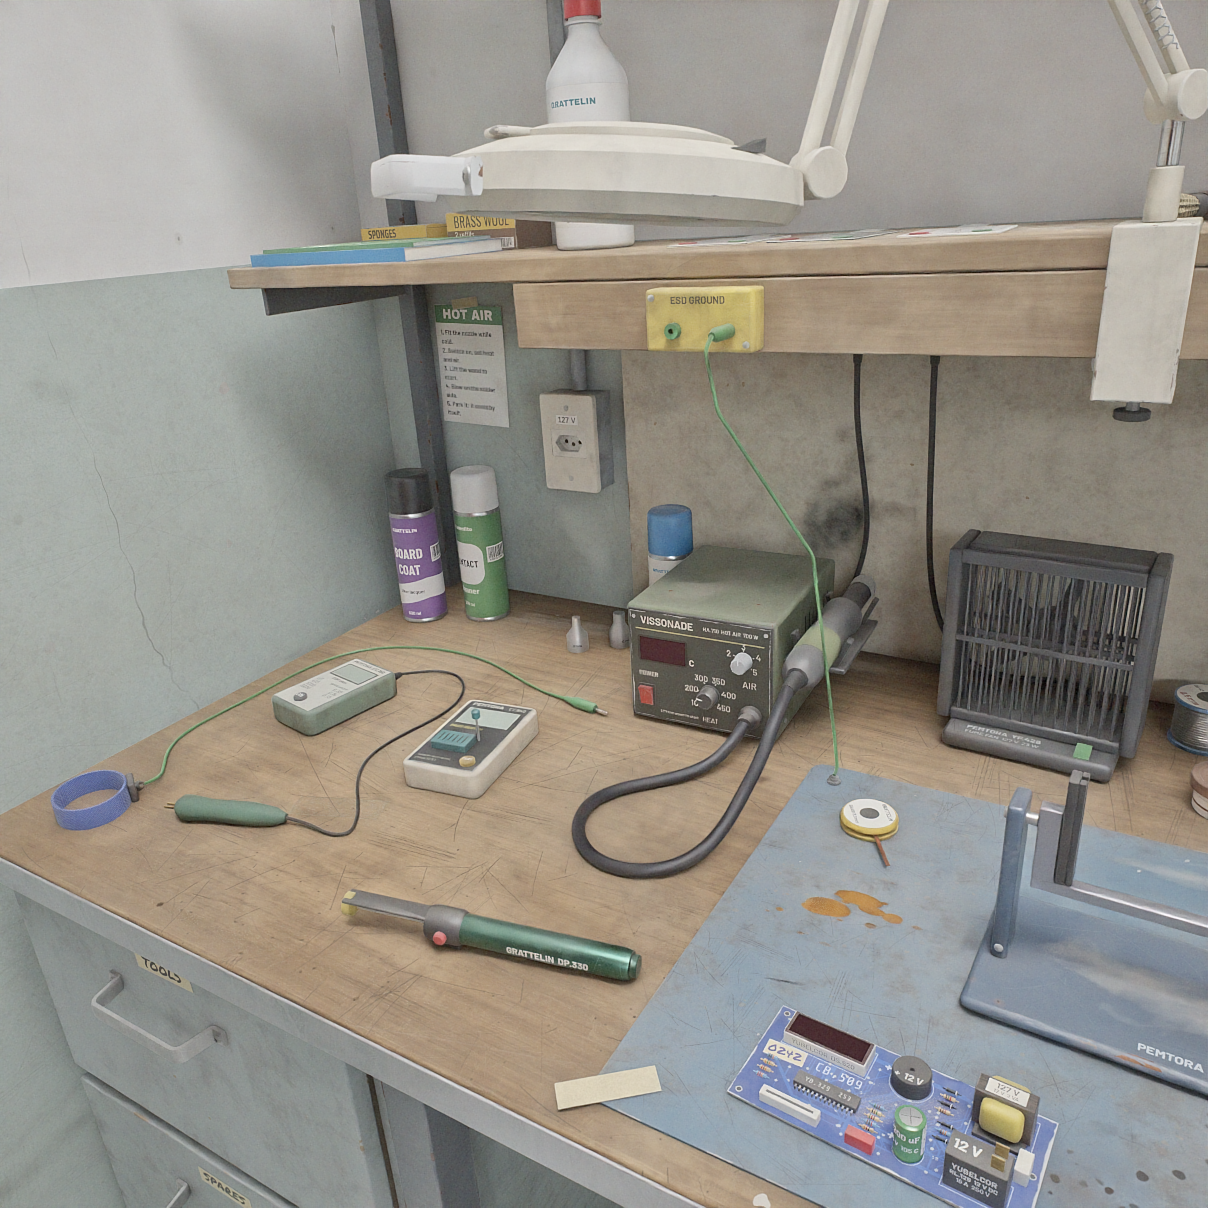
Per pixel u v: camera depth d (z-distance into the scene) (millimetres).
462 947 680
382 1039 608
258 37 1069
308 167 1153
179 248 1025
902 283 666
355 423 1279
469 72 1083
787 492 1054
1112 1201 481
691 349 739
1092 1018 572
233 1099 794
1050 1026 569
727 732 922
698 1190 502
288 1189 801
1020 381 895
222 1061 778
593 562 1239
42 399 925
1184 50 761
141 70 961
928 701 964
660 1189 508
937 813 788
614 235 861
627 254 763
